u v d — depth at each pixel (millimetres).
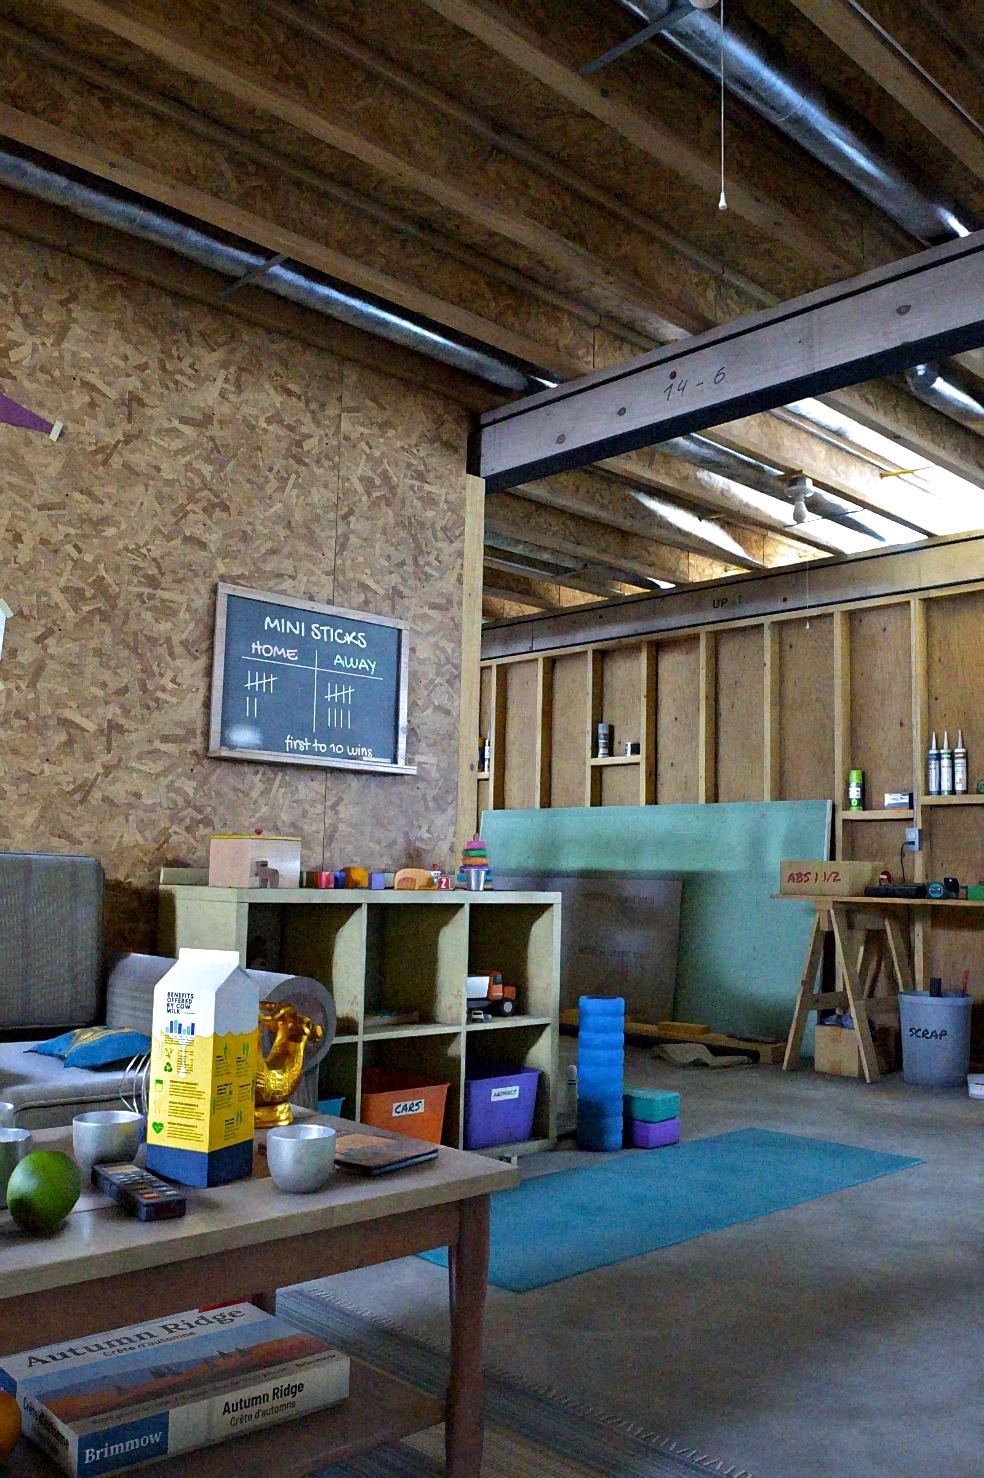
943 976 5453
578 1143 3649
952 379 4010
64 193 2928
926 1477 1645
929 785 5535
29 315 3081
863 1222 2905
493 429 4188
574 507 5280
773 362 3361
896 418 4355
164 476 3325
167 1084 1403
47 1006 2739
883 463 5221
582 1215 2905
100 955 2857
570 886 6879
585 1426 1775
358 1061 3147
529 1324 2197
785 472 4753
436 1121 3342
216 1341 1526
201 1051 1388
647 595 6783
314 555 3661
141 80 2812
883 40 2301
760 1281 2461
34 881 2774
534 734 7487
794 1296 2374
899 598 5690
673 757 6688
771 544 6386
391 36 2646
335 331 3709
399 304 3421
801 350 3297
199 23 2405
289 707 3557
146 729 3241
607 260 3260
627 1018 6186
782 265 3607
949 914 5461
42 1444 1320
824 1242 2738
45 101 2682
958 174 3107
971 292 2951
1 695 2974
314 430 3690
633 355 4099
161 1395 1362
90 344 3194
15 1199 1170
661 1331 2176
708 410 3522
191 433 3392
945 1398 1905
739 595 6339
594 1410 1843
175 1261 1181
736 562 6126
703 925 6183
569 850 6958
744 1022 5891
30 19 2606
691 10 2233
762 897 5963
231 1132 1410
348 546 3754
